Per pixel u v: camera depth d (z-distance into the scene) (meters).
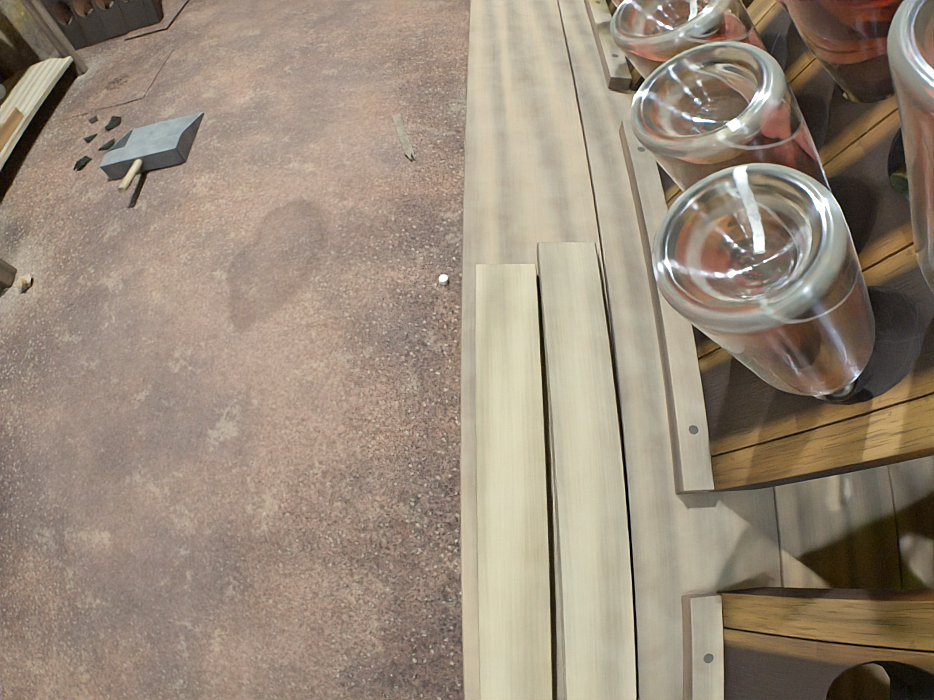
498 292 0.490
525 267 0.499
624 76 0.590
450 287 0.983
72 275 0.998
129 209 1.054
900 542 0.437
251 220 1.035
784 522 0.445
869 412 0.301
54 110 1.210
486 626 0.400
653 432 0.469
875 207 0.288
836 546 0.437
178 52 1.268
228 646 0.776
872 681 0.395
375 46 1.233
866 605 0.278
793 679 0.322
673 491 0.453
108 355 0.935
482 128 0.582
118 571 0.806
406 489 0.868
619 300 0.510
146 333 0.950
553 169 0.562
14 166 1.134
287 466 0.875
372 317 0.963
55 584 0.790
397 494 0.865
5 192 1.100
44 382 0.917
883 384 0.297
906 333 0.279
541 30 0.657
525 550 0.419
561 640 0.414
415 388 0.921
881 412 0.287
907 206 0.262
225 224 1.033
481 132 0.580
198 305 0.970
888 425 0.281
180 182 1.076
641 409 0.476
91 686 0.734
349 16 1.293
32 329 0.956
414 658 0.783
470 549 0.436
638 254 0.527
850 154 0.301
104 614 0.779
